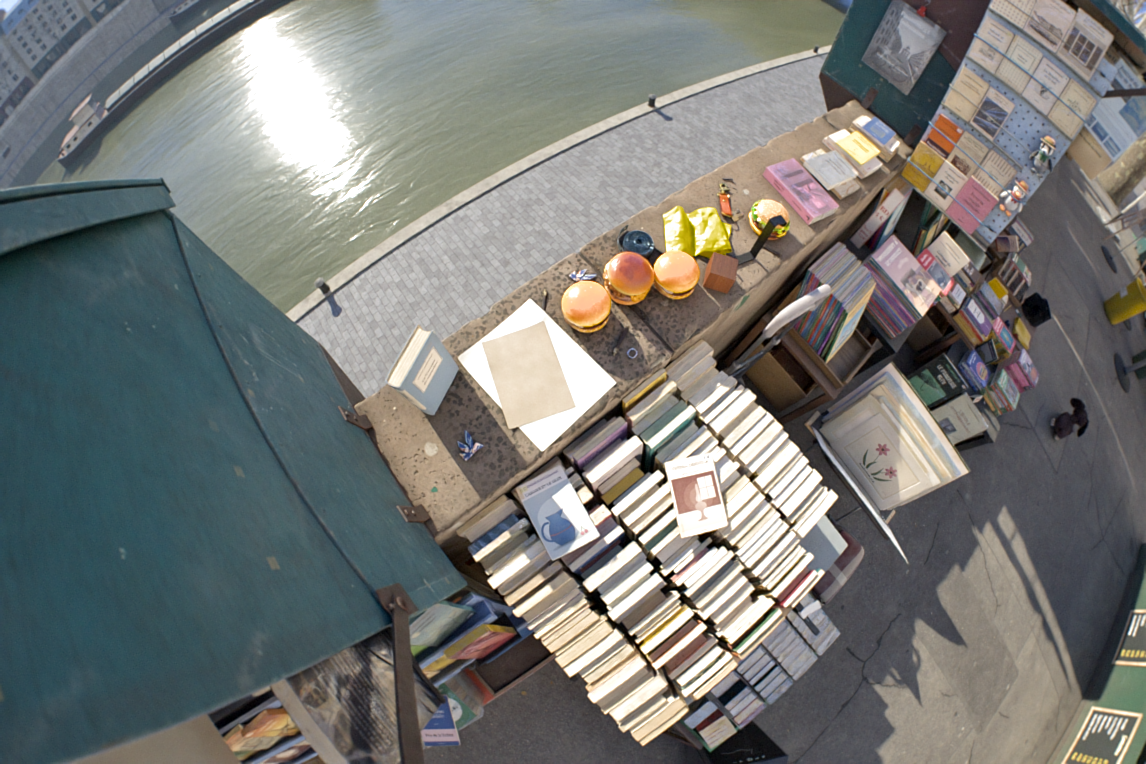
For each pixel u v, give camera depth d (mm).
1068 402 1903
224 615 205
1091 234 2662
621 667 783
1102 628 1310
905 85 1105
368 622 379
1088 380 1977
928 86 1035
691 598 841
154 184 369
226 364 430
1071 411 1881
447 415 887
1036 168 768
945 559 1599
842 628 1517
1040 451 1782
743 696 1058
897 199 1282
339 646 304
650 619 822
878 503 1383
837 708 1388
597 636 800
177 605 169
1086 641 1305
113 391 205
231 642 193
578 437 958
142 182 329
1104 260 2544
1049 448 1789
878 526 1141
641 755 1348
